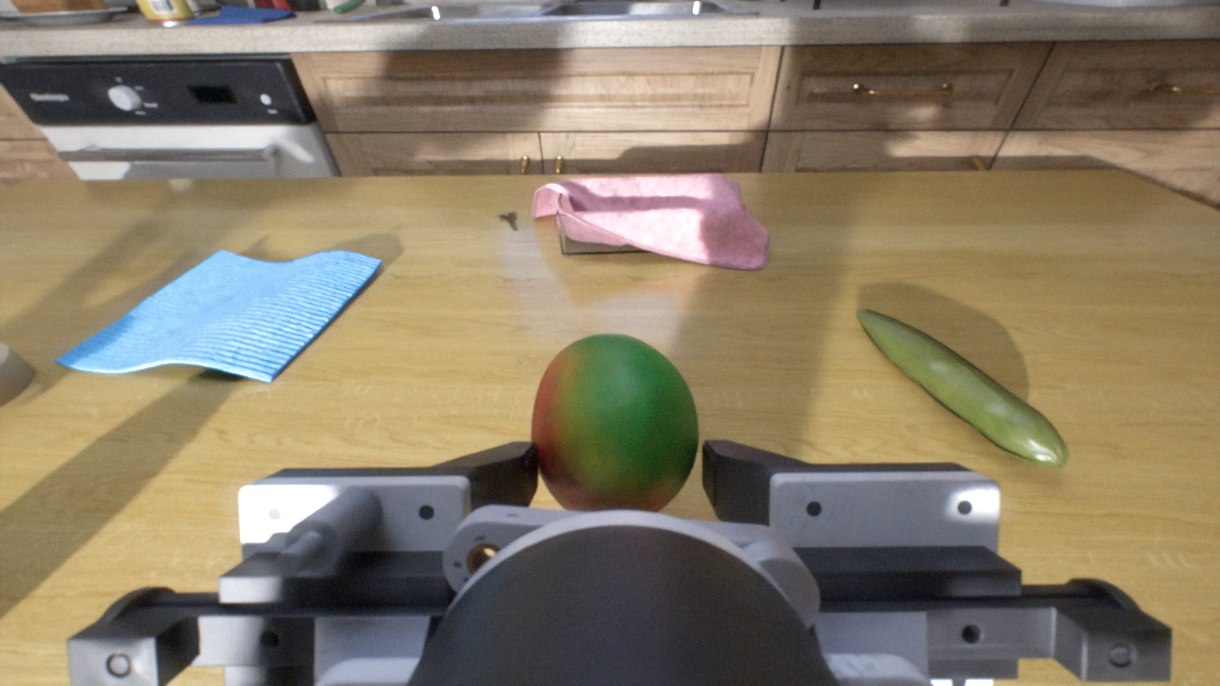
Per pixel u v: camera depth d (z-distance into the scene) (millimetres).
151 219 608
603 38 759
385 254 519
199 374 368
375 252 524
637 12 1127
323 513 72
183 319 423
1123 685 199
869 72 796
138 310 421
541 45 770
